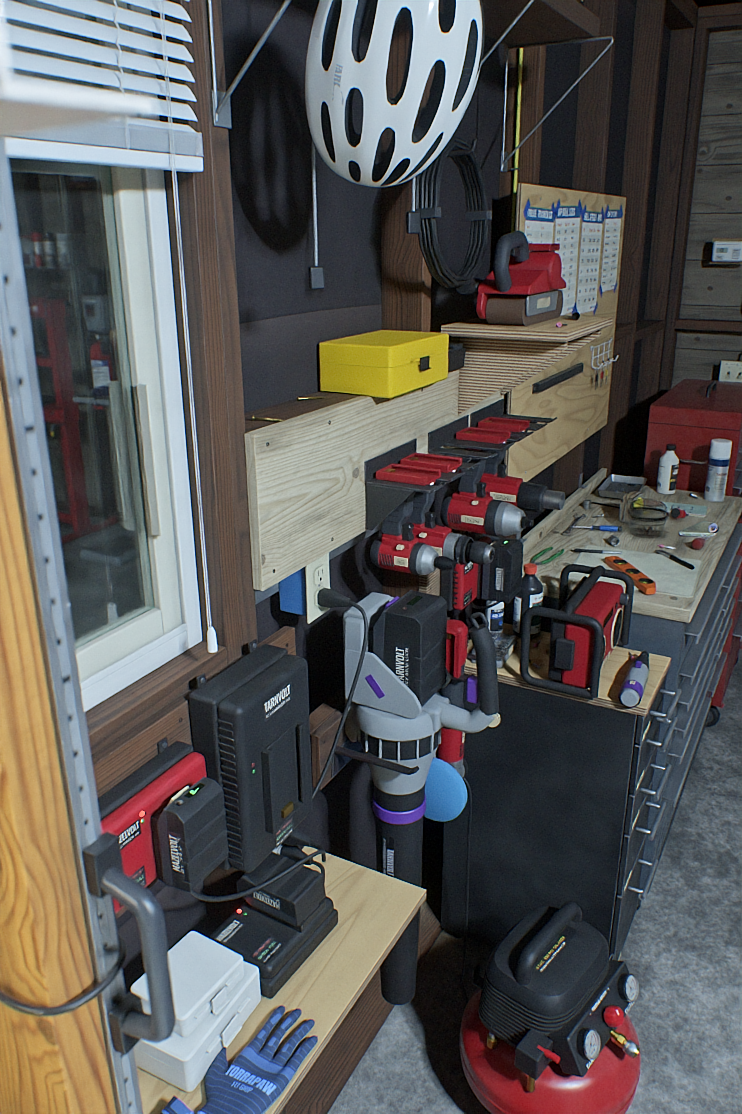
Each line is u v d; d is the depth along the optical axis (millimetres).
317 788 1423
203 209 1066
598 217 2536
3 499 458
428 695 1509
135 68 910
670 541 2507
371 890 1463
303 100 1355
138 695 1129
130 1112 639
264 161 1295
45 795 518
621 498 2877
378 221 1620
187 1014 1116
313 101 1039
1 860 522
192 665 1206
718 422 2922
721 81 3444
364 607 1512
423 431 1690
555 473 2898
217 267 1106
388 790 1583
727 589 2860
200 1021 1141
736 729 3312
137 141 923
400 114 1009
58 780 526
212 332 1119
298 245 1407
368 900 1441
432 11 950
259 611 1481
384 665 1483
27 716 496
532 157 2041
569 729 1954
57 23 821
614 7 2392
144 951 552
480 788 2126
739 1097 1896
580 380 2647
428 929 2321
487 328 1678
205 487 1184
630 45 2904
